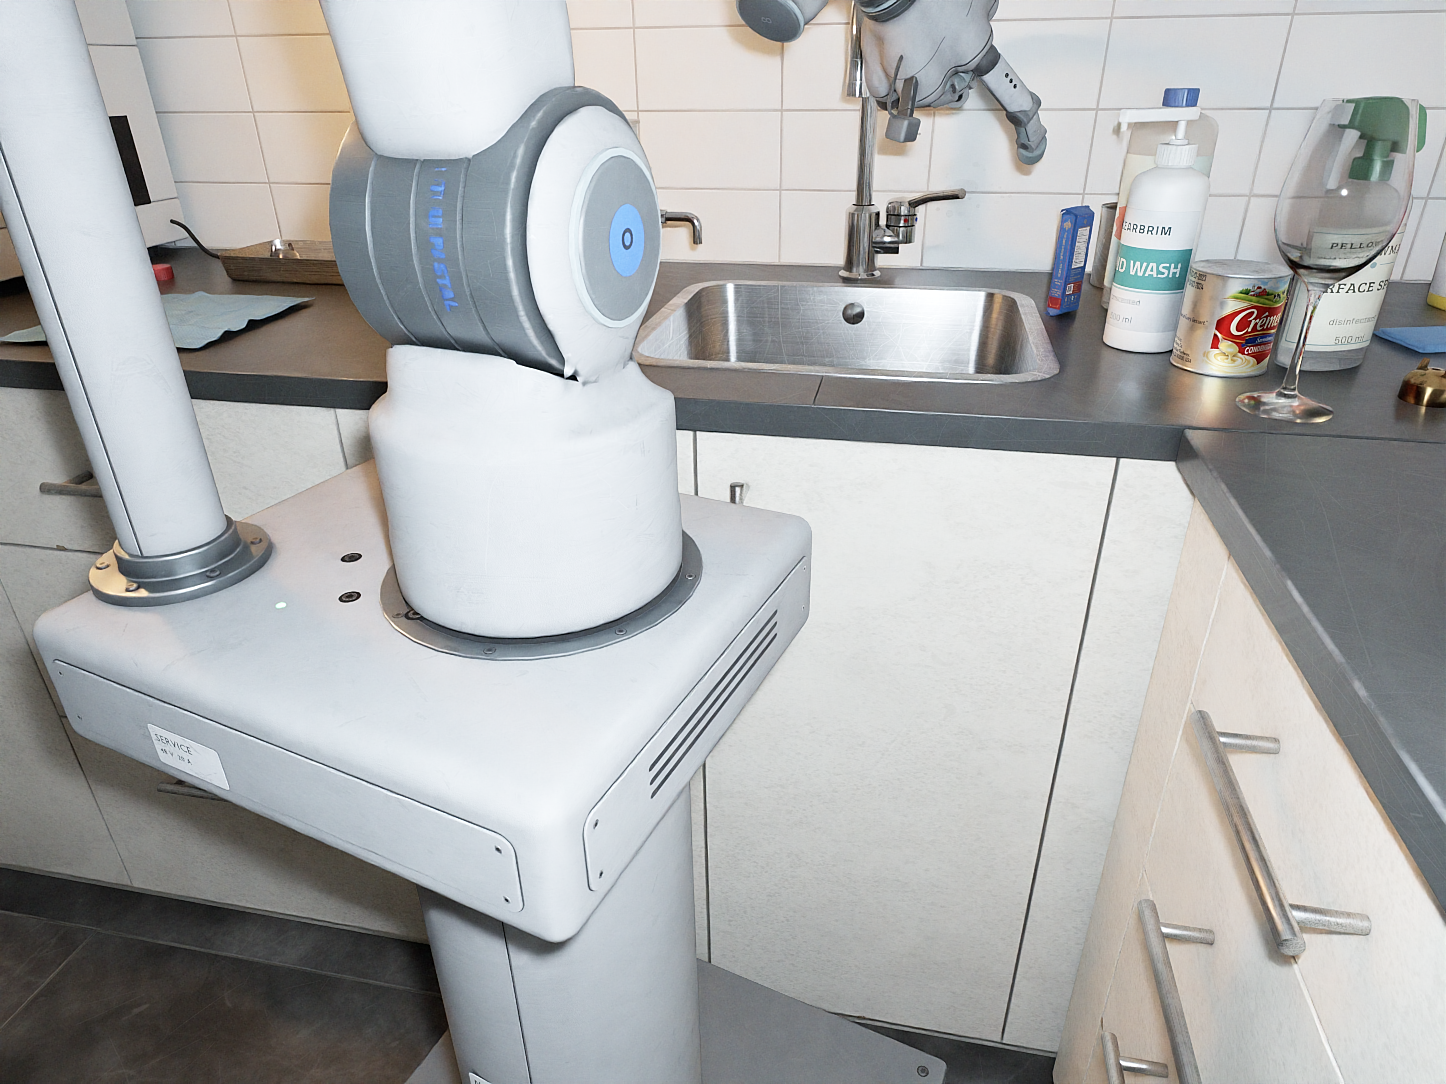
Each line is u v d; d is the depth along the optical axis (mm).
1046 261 1235
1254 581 540
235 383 869
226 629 451
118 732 464
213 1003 1268
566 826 349
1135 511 767
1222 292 791
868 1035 897
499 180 349
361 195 374
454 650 430
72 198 403
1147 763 792
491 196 350
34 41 377
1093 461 755
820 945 1085
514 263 356
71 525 1023
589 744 372
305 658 428
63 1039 1223
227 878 1266
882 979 1090
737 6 655
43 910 1413
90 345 428
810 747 952
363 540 535
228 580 487
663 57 1217
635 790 395
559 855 352
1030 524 792
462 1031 556
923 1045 1203
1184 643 720
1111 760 884
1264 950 531
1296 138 1114
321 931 1372
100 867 1317
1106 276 1037
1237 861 580
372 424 420
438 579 427
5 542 1057
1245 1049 545
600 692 402
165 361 453
